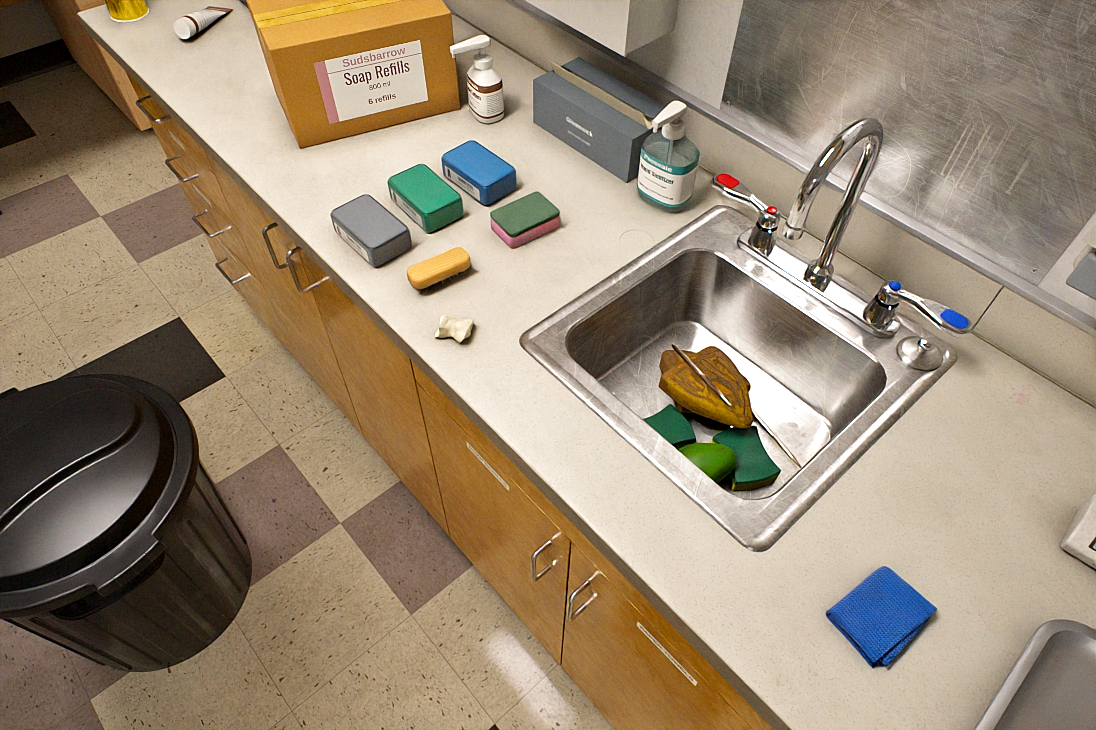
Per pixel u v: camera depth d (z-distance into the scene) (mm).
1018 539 838
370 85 1245
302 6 1219
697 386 1053
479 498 1292
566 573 1129
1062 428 932
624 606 1003
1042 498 870
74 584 1185
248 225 1549
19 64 2977
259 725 1531
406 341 1011
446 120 1335
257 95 1376
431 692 1573
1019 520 852
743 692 755
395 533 1798
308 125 1250
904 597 780
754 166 1169
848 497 868
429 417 1259
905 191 1014
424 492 1633
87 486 1230
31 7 2896
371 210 1115
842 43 971
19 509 1195
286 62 1158
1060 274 917
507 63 1457
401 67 1246
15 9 2867
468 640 1641
